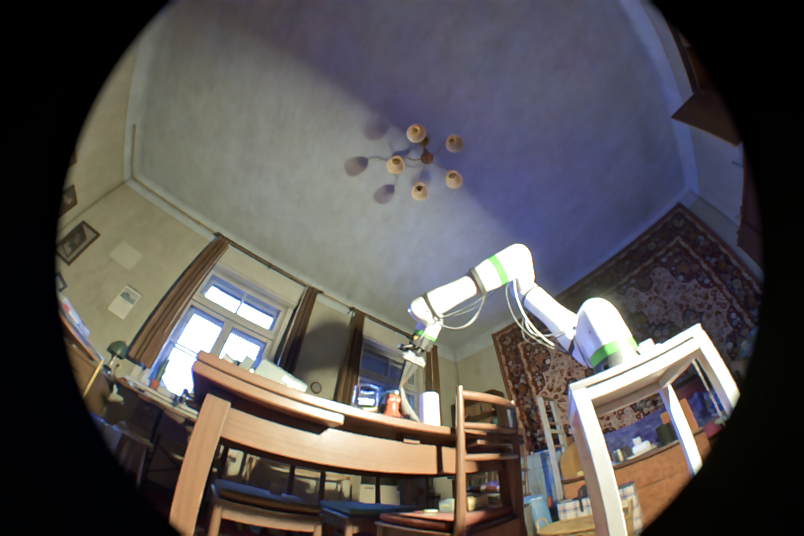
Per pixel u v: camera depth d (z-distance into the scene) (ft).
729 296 4.922
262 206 9.158
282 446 1.352
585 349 1.905
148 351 4.767
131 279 5.765
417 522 1.690
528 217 9.532
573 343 2.327
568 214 9.354
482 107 6.869
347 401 8.761
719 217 6.053
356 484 6.741
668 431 2.728
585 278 11.235
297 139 7.490
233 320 8.202
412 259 11.049
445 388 13.620
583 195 8.724
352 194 8.954
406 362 3.261
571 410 1.618
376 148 7.827
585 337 1.895
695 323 5.860
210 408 1.155
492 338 14.398
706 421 3.060
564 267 11.369
